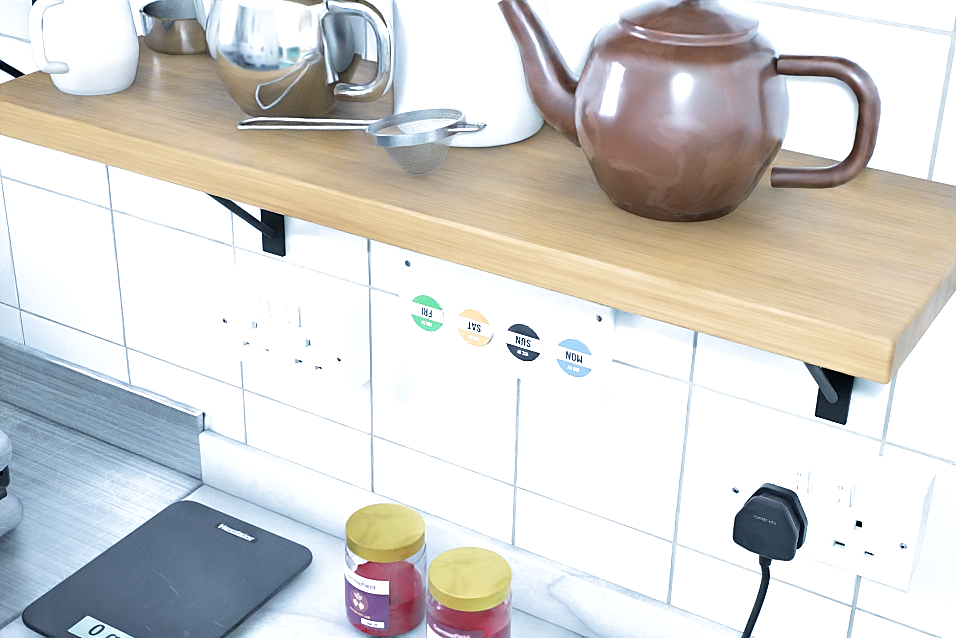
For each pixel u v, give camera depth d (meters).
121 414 1.511
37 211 1.473
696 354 1.121
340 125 1.035
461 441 1.287
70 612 1.269
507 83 0.984
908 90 0.953
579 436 1.214
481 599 1.173
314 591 1.329
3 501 1.368
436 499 1.333
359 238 1.257
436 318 1.228
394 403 1.313
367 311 1.282
